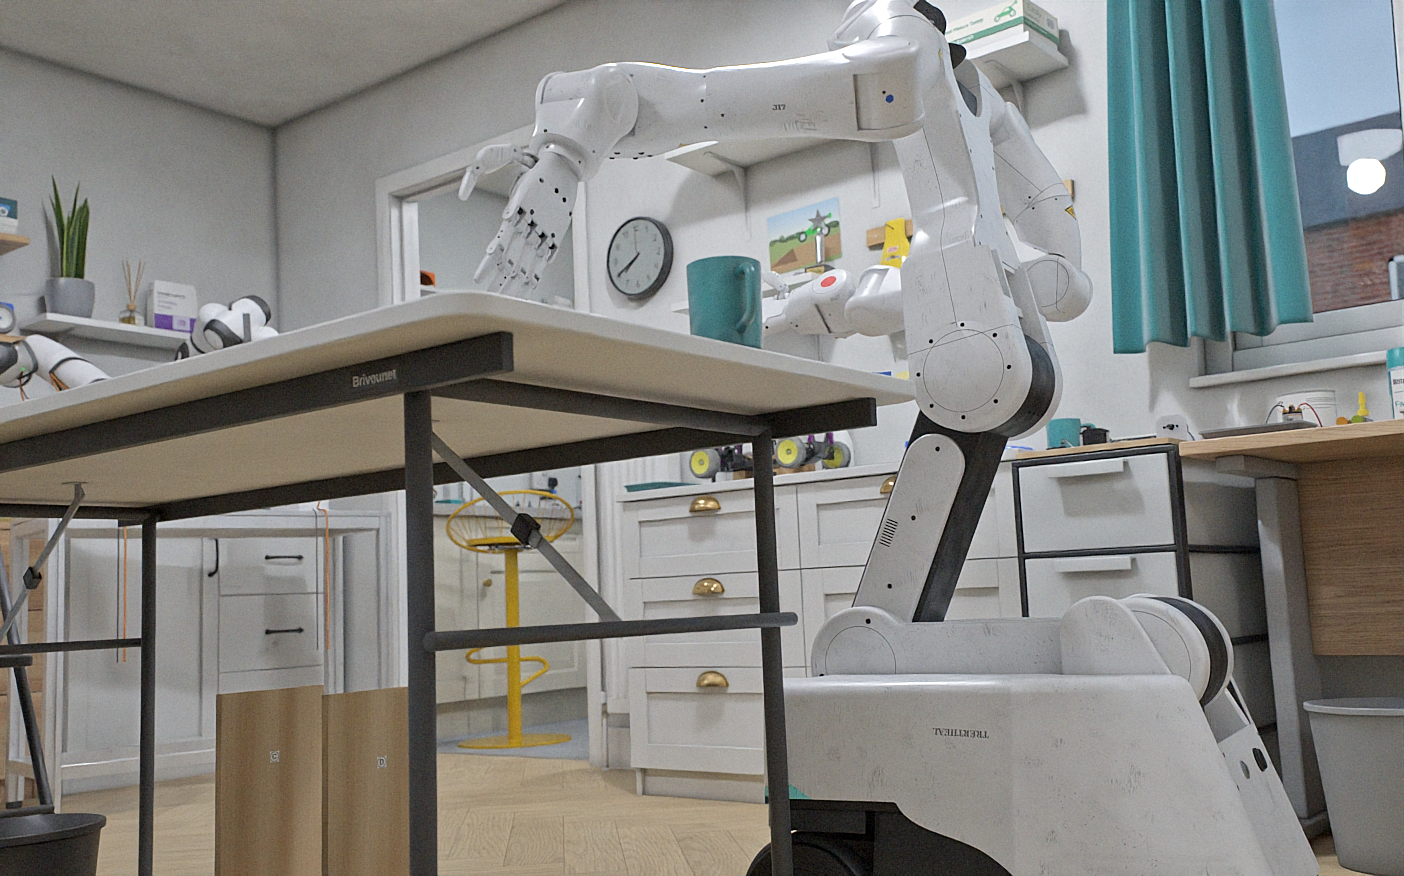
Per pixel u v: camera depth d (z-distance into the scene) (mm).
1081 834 1509
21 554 3895
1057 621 1673
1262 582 2824
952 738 1578
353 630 4881
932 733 1589
